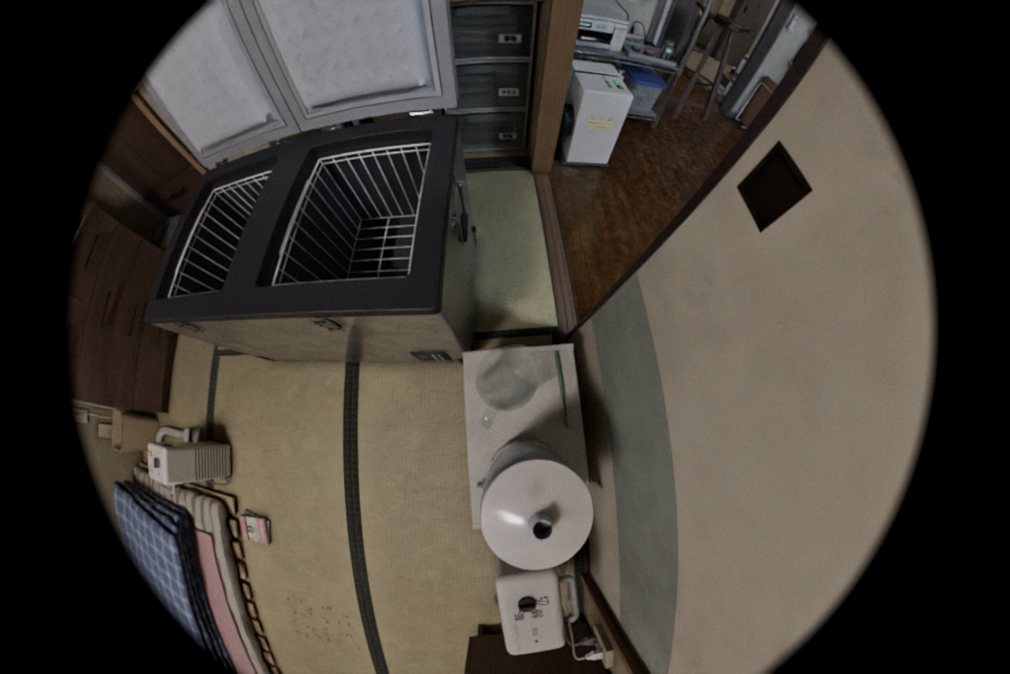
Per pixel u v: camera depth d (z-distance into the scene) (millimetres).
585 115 953
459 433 858
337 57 378
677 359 339
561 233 1096
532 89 959
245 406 855
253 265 428
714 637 174
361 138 539
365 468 814
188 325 430
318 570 686
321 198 607
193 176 845
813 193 126
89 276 380
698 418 294
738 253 220
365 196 732
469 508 786
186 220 481
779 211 163
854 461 95
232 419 835
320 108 495
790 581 115
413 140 565
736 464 224
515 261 1051
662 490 365
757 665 90
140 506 471
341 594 663
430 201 466
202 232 547
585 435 771
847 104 67
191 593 402
